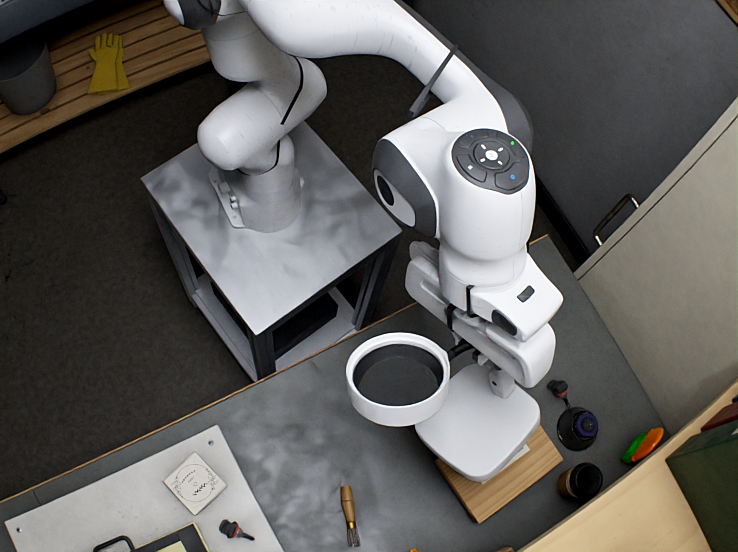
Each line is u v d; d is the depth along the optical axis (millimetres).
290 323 1881
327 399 1159
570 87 1954
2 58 1992
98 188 2261
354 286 2215
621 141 1847
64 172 2273
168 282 2153
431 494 1110
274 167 1153
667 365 1167
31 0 1478
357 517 1083
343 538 1066
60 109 2091
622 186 1935
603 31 1692
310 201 1403
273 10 639
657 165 1743
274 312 1300
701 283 992
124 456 1079
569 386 1211
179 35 2259
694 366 1088
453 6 2336
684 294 1046
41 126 2058
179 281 2159
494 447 850
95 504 1016
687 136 1577
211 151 1021
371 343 721
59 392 1967
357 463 1120
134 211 2240
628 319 1236
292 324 1881
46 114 2079
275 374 1169
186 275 1859
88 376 2000
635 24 1560
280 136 1078
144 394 2000
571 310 1273
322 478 1103
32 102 2018
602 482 1038
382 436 1143
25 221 2182
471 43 2351
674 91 1547
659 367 1195
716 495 621
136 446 1089
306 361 1182
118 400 1983
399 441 1142
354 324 1992
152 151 2341
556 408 1192
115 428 1947
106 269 2147
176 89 2459
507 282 614
